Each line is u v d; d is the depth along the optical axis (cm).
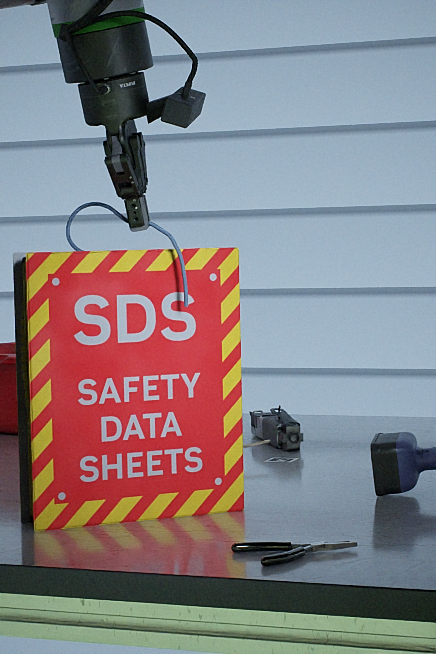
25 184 304.5
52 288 168.9
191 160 291.8
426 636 138.5
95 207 299.4
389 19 276.7
